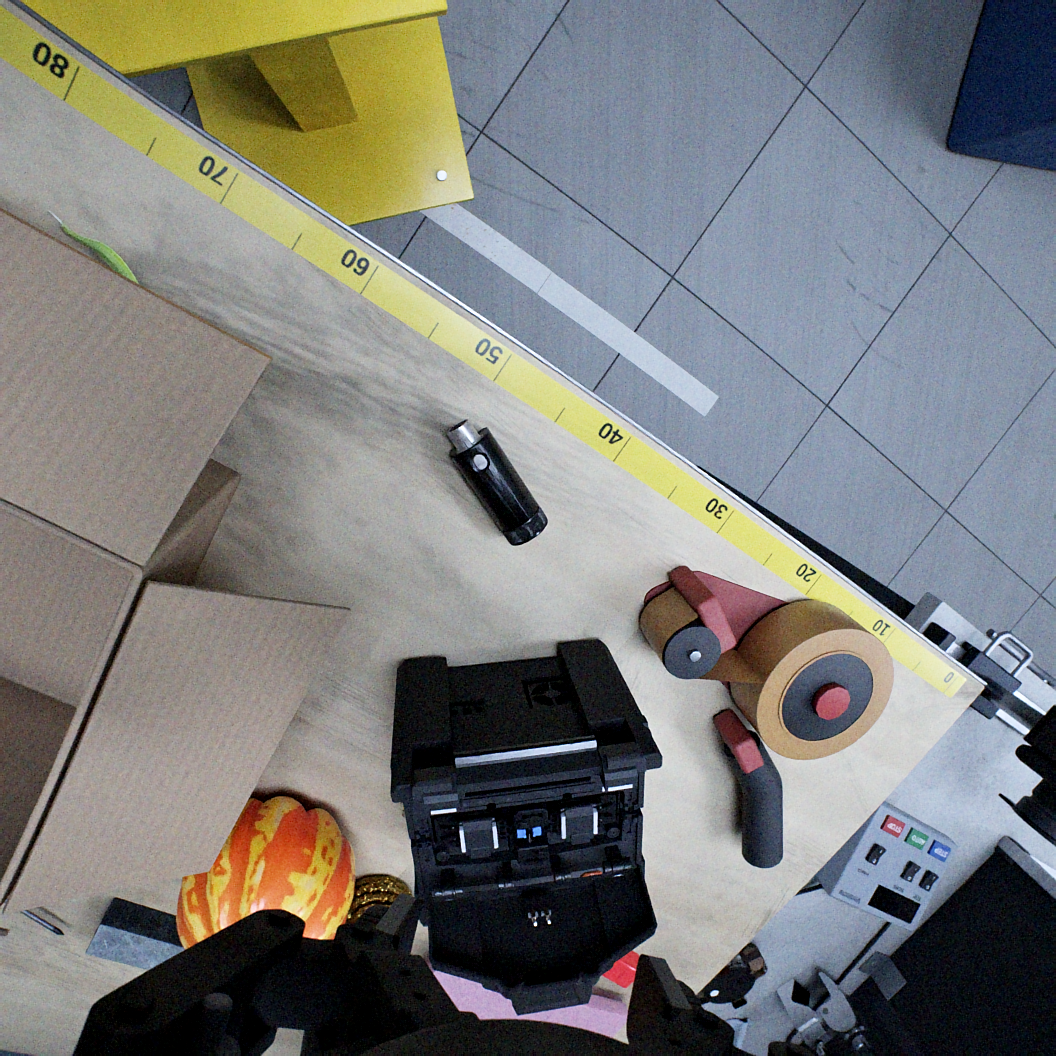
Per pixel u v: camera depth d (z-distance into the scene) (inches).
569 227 47.61
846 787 22.36
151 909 19.92
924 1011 32.01
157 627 10.80
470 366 16.05
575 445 17.04
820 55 45.84
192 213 14.06
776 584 19.21
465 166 44.80
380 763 19.31
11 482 9.46
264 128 42.19
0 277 9.99
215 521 15.35
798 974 34.09
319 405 15.84
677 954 24.00
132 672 10.93
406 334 15.60
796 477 56.59
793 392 54.04
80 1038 3.42
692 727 20.45
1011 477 59.83
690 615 16.79
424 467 16.69
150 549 10.11
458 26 42.27
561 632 18.70
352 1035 4.50
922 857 30.71
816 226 49.91
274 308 14.98
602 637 18.94
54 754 15.57
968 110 46.58
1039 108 40.75
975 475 59.17
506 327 49.35
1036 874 30.81
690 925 23.54
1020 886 31.37
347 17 18.61
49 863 11.97
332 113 39.87
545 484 17.26
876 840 29.66
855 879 29.51
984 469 59.11
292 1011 5.06
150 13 17.89
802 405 54.52
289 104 36.39
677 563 18.52
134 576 10.18
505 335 15.97
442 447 16.59
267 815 17.49
